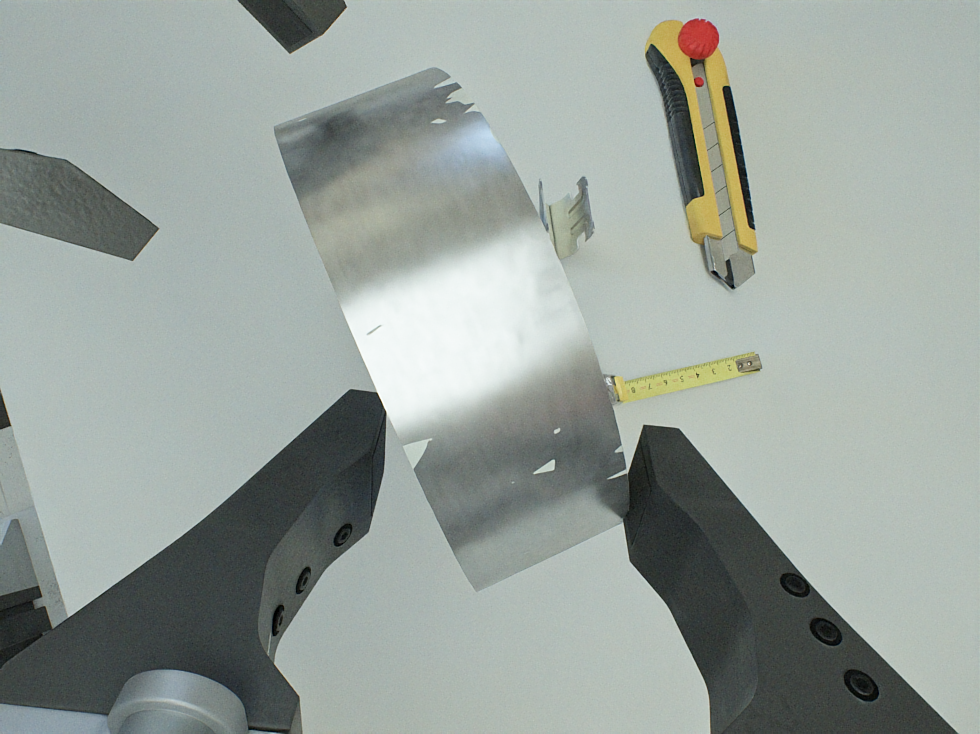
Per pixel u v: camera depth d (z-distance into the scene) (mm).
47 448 357
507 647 361
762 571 125
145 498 358
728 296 407
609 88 424
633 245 407
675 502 137
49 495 354
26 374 363
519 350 127
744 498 387
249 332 378
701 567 133
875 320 413
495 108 415
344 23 416
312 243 390
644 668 365
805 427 397
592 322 397
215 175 392
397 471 372
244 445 367
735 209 398
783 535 385
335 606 357
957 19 457
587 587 370
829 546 386
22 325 367
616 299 400
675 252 409
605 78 425
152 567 109
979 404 410
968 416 408
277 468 131
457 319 125
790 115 433
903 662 378
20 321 368
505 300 126
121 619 101
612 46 430
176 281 379
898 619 382
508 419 130
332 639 354
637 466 157
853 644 114
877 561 387
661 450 151
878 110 439
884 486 395
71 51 397
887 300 416
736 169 403
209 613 104
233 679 96
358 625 356
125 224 135
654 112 424
